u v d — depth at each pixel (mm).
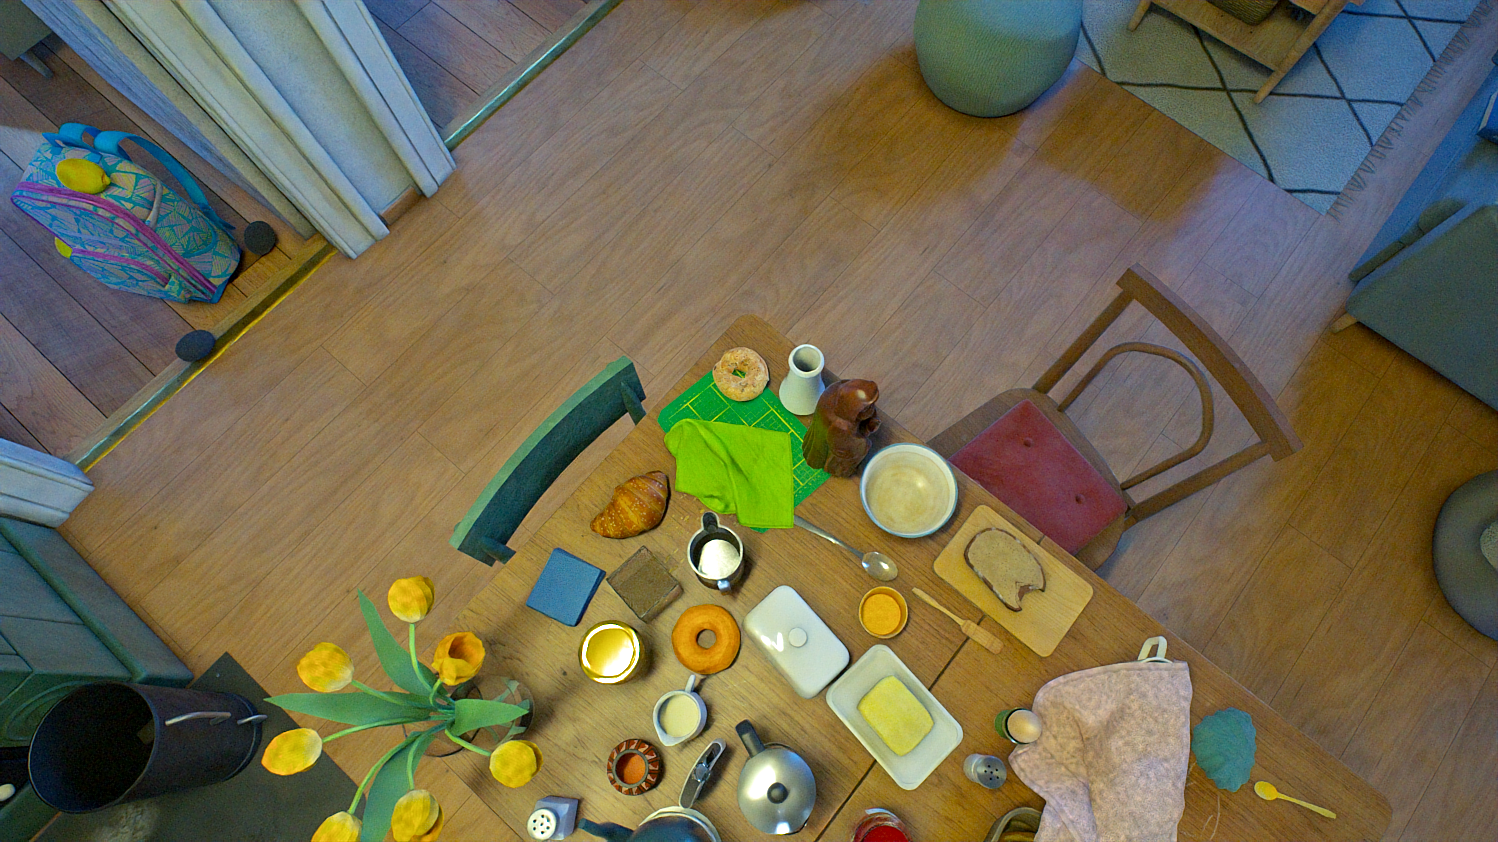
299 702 819
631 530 1194
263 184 1998
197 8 1495
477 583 1948
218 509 1995
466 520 1126
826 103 2375
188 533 1976
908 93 2389
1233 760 1111
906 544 1225
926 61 2240
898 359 2135
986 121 2363
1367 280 1989
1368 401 2114
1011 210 2274
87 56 2102
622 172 2297
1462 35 2476
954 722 1136
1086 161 2325
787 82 2396
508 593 1196
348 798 1801
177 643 1898
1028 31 2072
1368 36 2464
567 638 1178
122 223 1828
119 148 1973
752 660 1172
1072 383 2120
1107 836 1023
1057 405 1612
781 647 1121
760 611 1135
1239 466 1286
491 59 2410
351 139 1972
